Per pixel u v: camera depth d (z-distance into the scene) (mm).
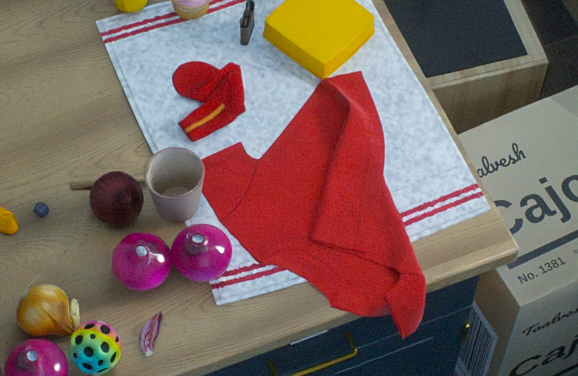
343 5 2304
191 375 2061
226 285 2105
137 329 2073
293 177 2193
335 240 2136
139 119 2242
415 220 2162
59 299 2024
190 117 2230
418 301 2115
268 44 2314
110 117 2248
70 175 2196
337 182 2181
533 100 2854
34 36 2320
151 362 2048
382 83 2282
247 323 2080
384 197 2168
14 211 2164
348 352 2287
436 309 2284
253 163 2203
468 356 2782
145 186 2188
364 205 2166
